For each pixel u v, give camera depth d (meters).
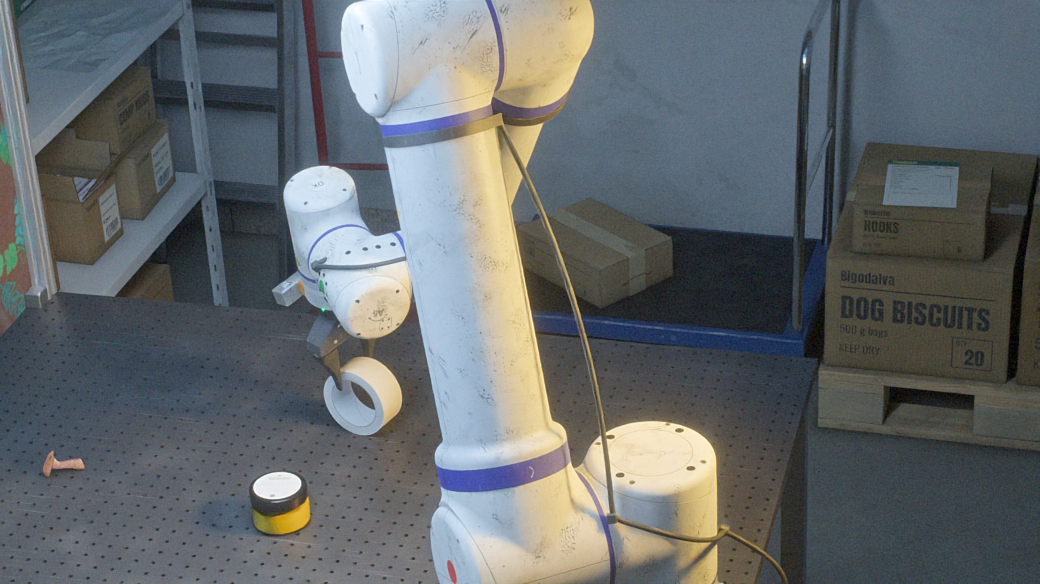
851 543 4.685
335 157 5.827
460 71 2.642
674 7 5.373
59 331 3.786
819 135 5.428
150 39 4.760
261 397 3.576
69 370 3.675
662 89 5.483
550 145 5.640
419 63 2.620
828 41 5.308
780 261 5.376
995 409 4.923
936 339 4.905
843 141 5.418
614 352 3.644
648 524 2.762
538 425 2.724
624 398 3.523
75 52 4.671
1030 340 4.846
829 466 4.930
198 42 5.776
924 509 4.776
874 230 4.846
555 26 2.673
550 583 2.729
